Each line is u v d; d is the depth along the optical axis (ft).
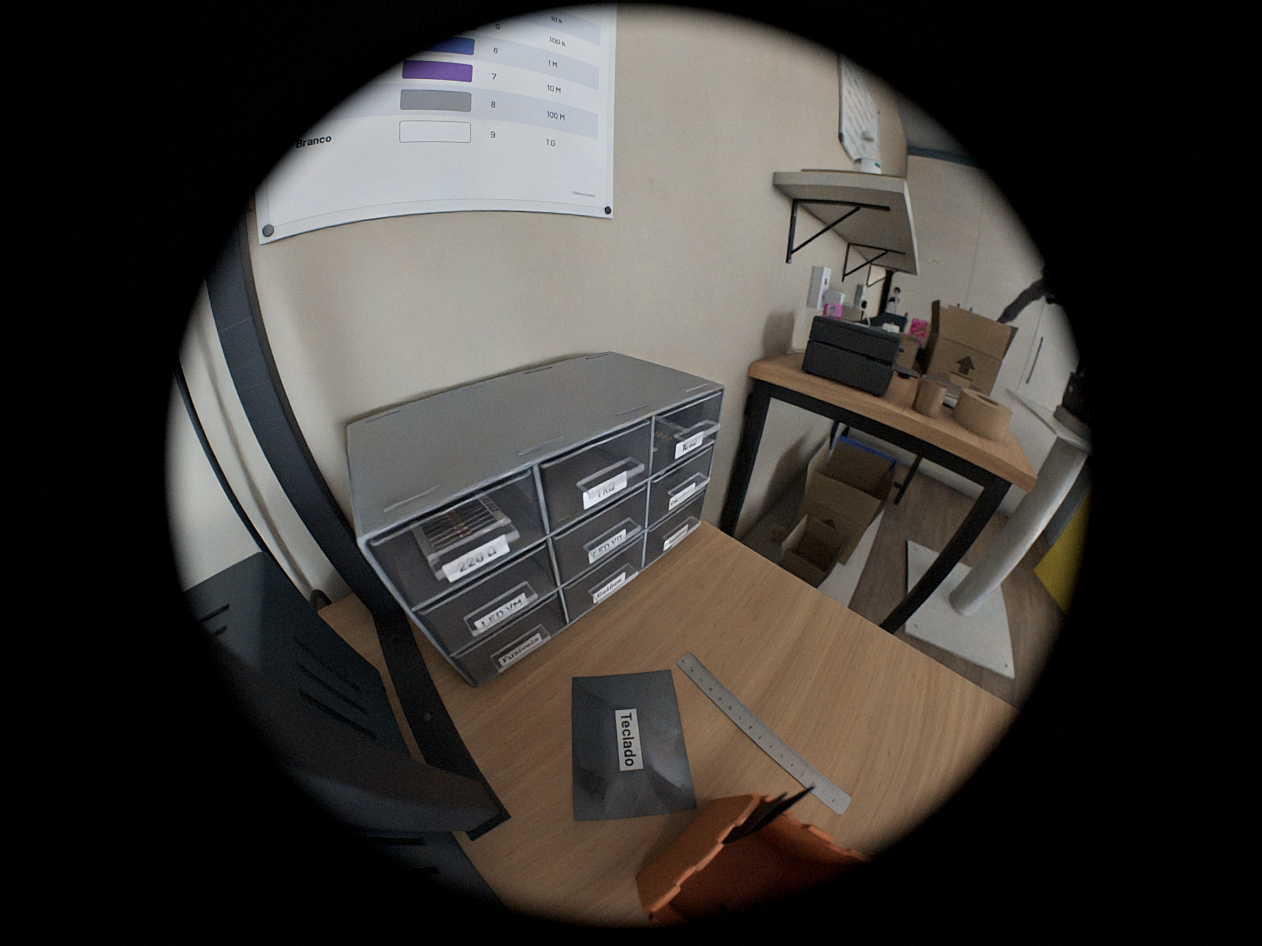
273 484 0.589
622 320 1.228
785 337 2.442
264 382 0.393
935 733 0.467
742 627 0.812
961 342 1.935
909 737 0.484
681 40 0.685
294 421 0.493
